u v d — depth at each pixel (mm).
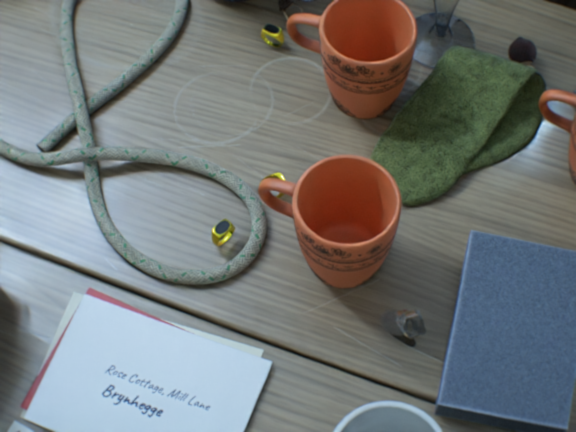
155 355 812
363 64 831
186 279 838
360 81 852
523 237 862
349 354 817
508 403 767
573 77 938
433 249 858
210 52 958
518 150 899
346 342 822
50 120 926
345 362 814
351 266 783
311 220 838
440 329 825
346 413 794
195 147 909
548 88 933
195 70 948
